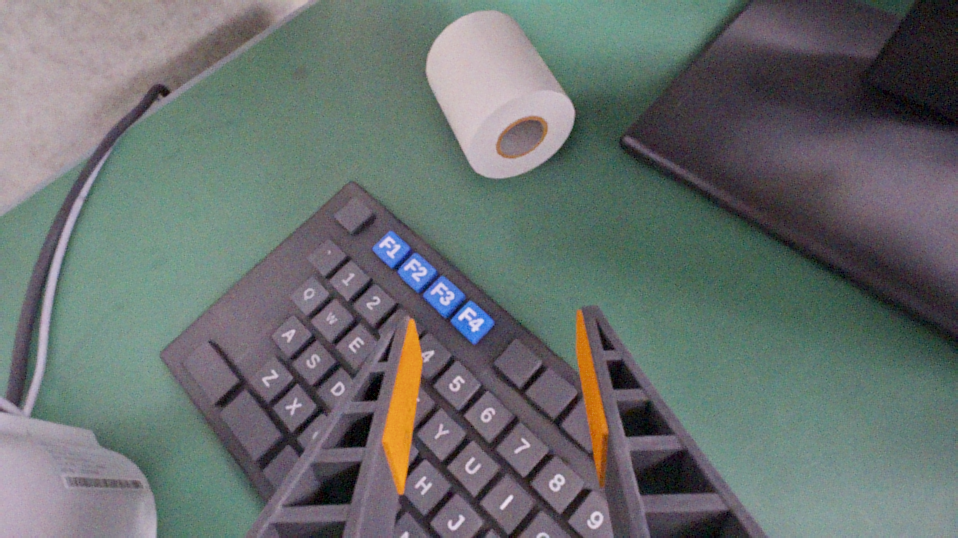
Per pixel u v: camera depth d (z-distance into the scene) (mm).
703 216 272
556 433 216
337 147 321
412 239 264
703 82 296
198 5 394
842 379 230
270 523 83
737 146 275
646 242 269
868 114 274
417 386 125
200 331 261
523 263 272
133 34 376
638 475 93
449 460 218
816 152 268
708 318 248
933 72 254
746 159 271
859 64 289
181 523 234
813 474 215
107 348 277
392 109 330
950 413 219
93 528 202
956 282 231
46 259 301
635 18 341
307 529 84
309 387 240
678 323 249
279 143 328
